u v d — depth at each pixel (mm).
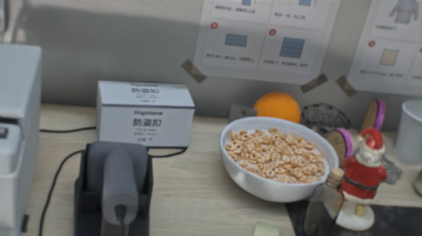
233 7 898
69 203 740
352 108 1027
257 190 766
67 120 896
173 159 859
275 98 915
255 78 969
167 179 816
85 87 939
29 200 732
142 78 944
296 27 929
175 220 748
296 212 802
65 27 882
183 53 929
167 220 745
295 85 987
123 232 530
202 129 941
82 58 912
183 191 800
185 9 891
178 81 955
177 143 874
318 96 1005
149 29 901
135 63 928
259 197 815
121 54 917
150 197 704
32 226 695
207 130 941
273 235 746
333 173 715
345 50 964
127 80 942
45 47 894
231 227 755
